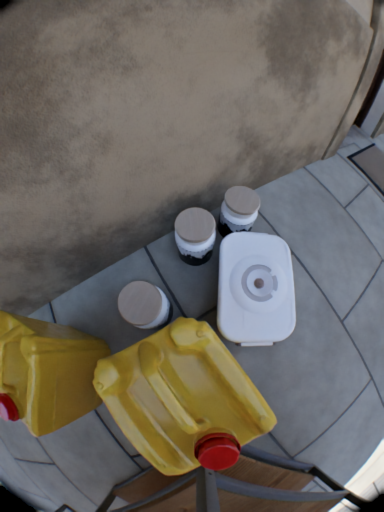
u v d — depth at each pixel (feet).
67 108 0.581
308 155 2.330
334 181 2.484
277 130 1.535
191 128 1.098
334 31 0.551
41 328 0.919
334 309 1.656
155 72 0.666
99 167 0.965
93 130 0.761
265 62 0.827
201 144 1.263
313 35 0.624
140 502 0.343
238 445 0.508
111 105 0.706
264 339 1.213
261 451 0.990
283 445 1.036
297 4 0.355
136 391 0.685
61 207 0.997
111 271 1.852
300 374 1.394
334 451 0.843
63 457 0.795
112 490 0.593
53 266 1.331
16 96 0.356
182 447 0.553
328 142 2.321
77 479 0.628
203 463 0.422
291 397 1.295
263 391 1.349
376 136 3.607
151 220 1.679
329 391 1.266
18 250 0.963
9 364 0.638
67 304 1.680
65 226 1.130
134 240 1.771
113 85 0.621
